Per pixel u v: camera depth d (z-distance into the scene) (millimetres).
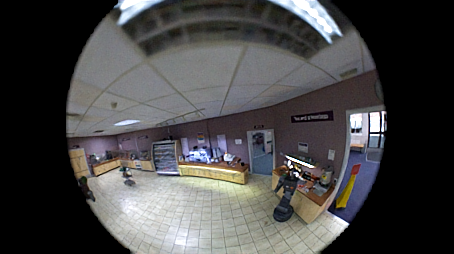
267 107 3152
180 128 5103
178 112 1932
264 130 3284
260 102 2203
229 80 842
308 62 461
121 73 261
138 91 567
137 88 517
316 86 996
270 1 96
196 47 364
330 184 654
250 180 3266
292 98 1981
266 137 5757
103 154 2193
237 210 1782
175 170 4243
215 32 315
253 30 325
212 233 1003
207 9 170
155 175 3806
